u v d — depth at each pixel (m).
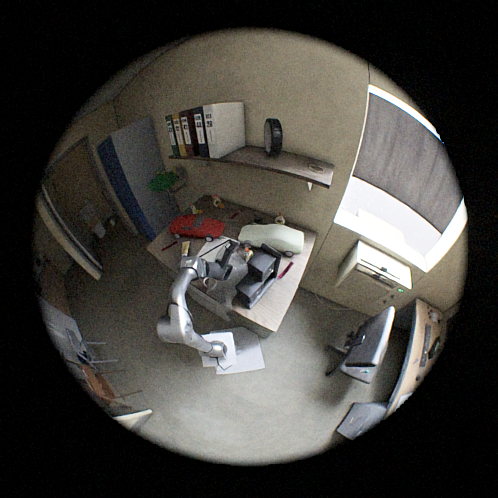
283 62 0.325
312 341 1.340
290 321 1.503
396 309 1.054
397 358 0.907
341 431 0.401
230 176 1.102
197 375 1.136
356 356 0.657
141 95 0.684
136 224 2.064
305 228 1.092
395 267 0.735
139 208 1.394
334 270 1.240
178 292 0.330
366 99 0.295
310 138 0.629
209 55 0.348
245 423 0.773
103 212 2.612
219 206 1.260
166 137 1.051
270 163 0.632
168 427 0.589
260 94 0.539
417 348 0.469
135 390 0.846
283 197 1.012
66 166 1.078
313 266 1.358
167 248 1.012
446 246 0.391
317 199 0.883
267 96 0.536
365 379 0.654
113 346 1.160
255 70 0.414
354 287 0.957
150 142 1.076
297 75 0.369
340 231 0.945
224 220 1.163
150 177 1.296
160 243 1.046
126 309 1.531
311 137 0.622
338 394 0.878
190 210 1.263
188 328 0.293
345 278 0.955
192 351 1.305
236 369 1.192
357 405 0.609
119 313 1.478
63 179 1.144
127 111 0.887
